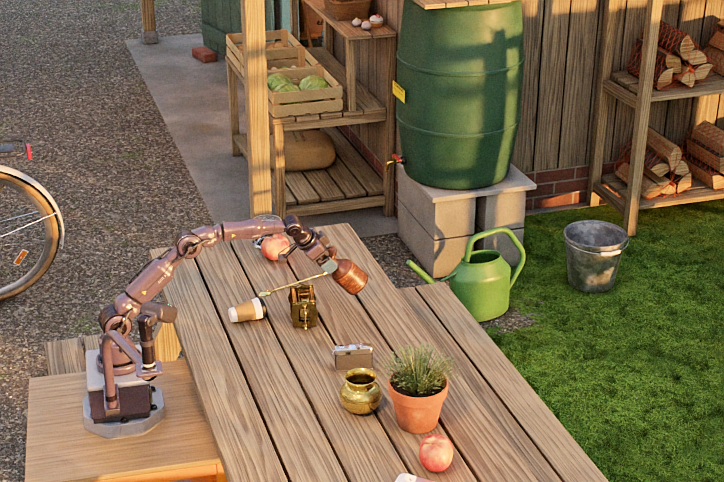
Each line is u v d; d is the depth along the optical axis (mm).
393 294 3708
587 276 5252
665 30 5668
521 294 5281
